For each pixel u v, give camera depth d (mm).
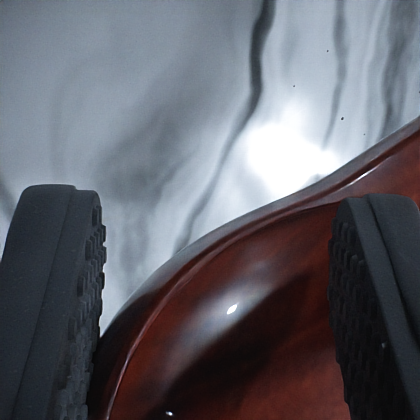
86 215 115
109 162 296
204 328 148
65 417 96
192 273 123
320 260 154
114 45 277
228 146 318
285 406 159
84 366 108
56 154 285
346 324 122
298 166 339
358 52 327
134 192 307
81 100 280
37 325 94
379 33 328
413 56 342
